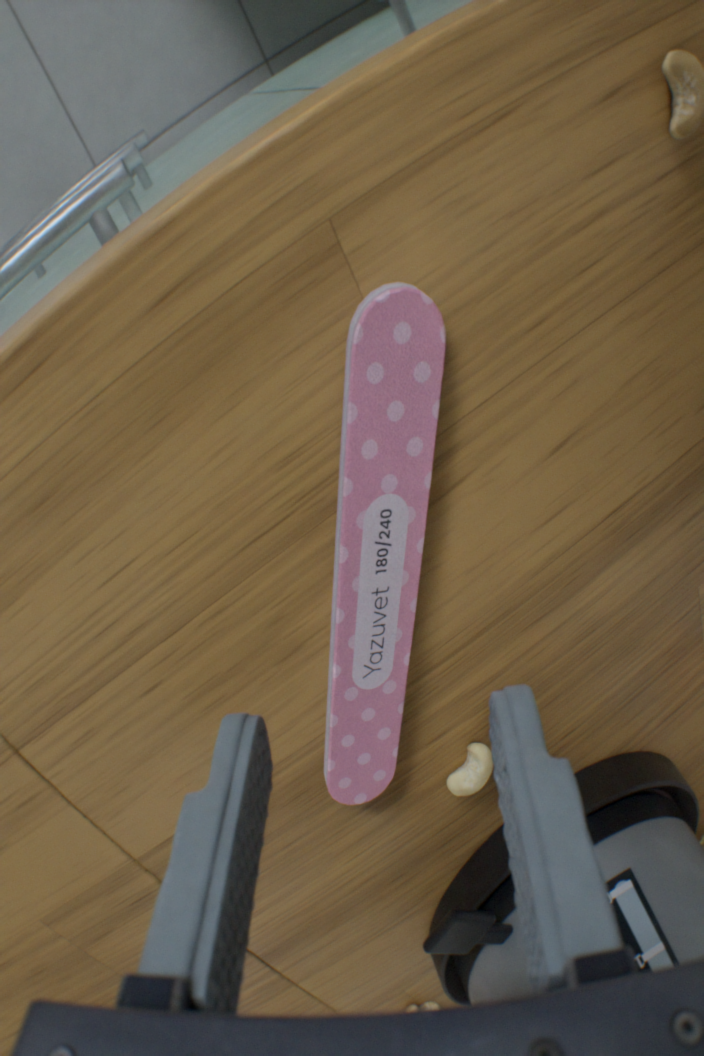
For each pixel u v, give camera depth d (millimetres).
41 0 770
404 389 195
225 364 182
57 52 808
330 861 290
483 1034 79
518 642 266
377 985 359
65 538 188
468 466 222
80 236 630
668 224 207
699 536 278
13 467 174
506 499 233
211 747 239
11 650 197
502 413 218
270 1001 333
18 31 777
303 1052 79
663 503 261
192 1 838
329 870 293
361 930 325
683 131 183
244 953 125
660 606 289
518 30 165
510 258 195
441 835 308
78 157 882
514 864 131
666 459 251
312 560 219
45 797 226
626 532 261
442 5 520
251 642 225
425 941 279
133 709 221
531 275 200
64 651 203
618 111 184
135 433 182
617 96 182
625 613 282
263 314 180
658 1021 75
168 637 214
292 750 252
